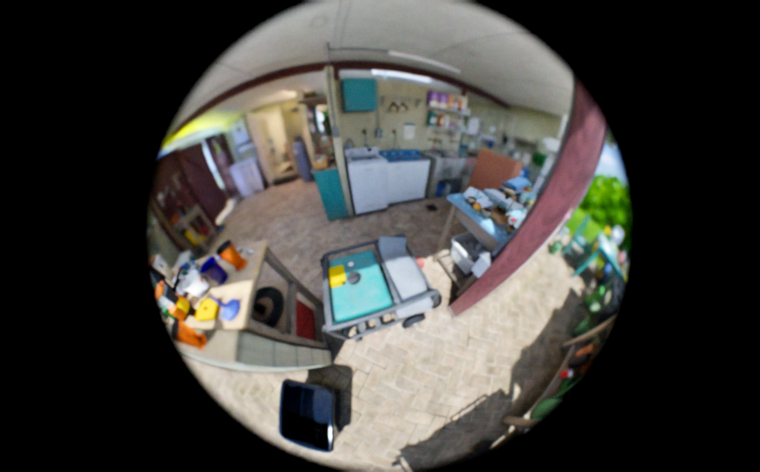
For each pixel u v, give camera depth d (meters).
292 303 0.687
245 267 0.455
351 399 0.627
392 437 0.403
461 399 0.590
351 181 1.816
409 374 0.784
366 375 0.776
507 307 1.114
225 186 2.431
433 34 0.600
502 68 0.845
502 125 2.654
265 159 3.056
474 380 0.686
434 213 2.359
